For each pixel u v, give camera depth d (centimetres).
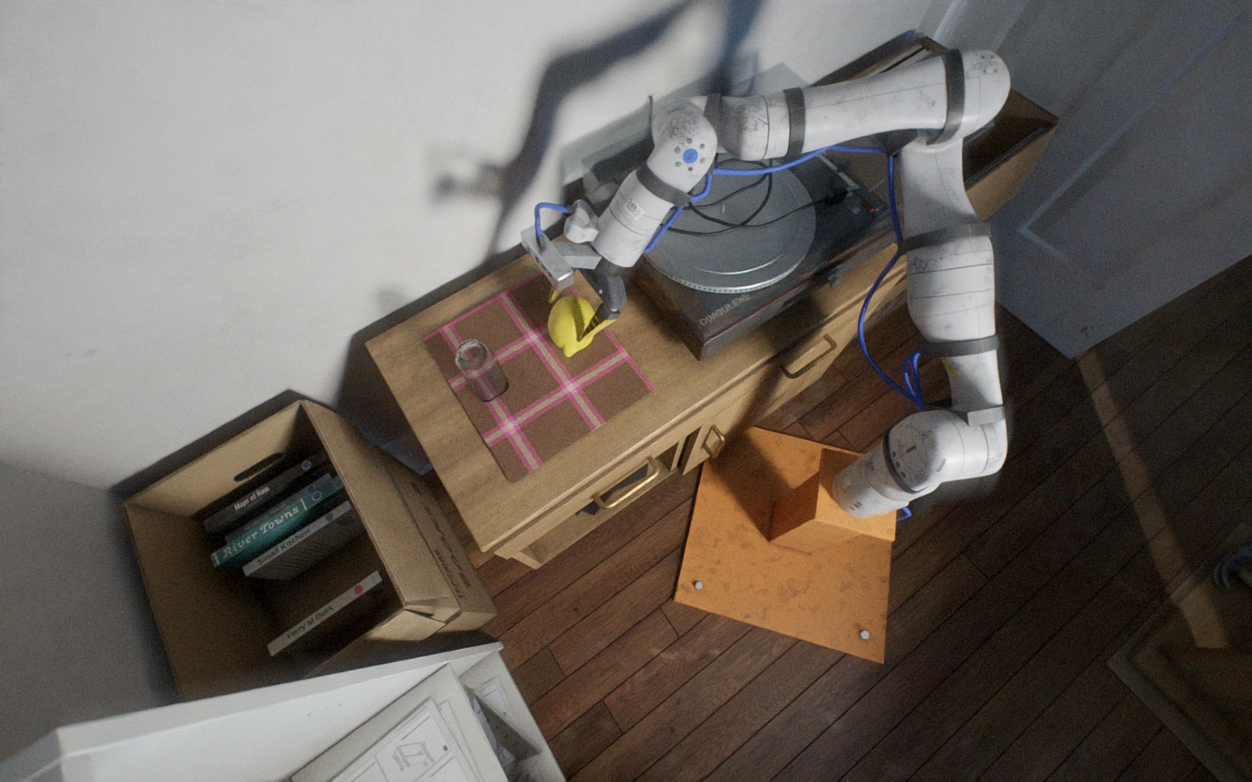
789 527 114.5
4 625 59.0
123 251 59.0
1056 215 132.5
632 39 77.2
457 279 94.8
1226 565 123.1
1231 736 111.7
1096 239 128.1
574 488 76.7
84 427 73.4
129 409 75.4
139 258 60.6
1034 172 130.6
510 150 79.7
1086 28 108.0
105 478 82.6
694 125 57.6
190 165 56.4
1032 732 114.5
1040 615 123.9
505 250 96.4
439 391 83.3
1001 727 115.0
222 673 78.3
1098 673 118.8
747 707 117.6
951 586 127.0
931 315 63.6
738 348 85.2
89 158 50.9
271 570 93.2
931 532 132.3
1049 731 114.5
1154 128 108.2
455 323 88.0
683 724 116.5
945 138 59.9
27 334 59.8
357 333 90.5
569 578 129.7
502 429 80.0
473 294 90.7
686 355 84.9
